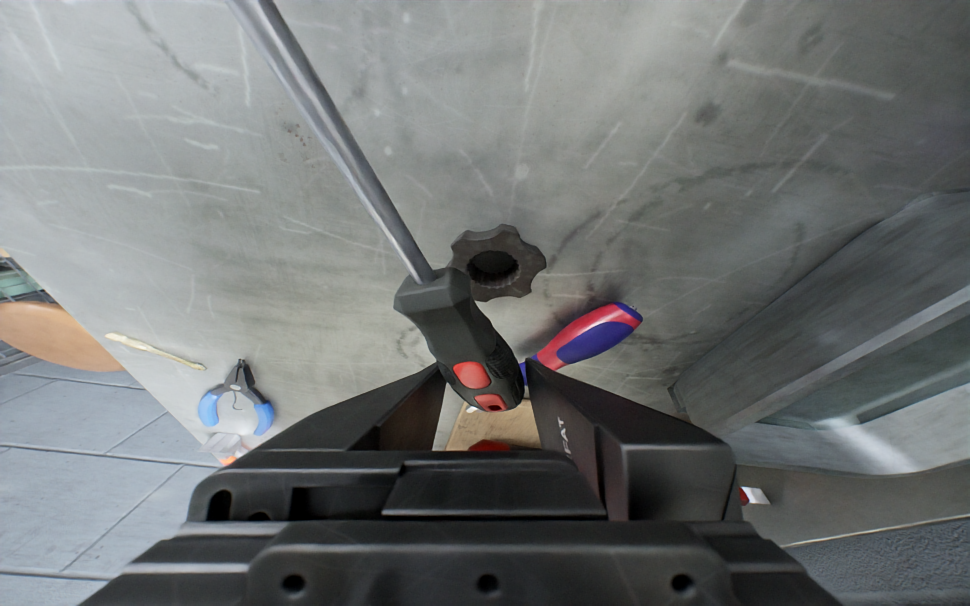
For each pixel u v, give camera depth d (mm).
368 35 90
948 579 169
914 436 170
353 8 86
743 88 95
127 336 200
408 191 123
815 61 90
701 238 131
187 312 180
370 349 198
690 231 129
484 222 131
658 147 108
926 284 97
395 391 70
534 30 88
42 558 449
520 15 86
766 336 146
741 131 103
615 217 127
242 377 217
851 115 98
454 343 79
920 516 176
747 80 93
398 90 99
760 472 265
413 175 118
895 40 86
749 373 147
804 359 124
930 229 102
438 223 132
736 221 125
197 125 109
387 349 197
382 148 112
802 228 126
